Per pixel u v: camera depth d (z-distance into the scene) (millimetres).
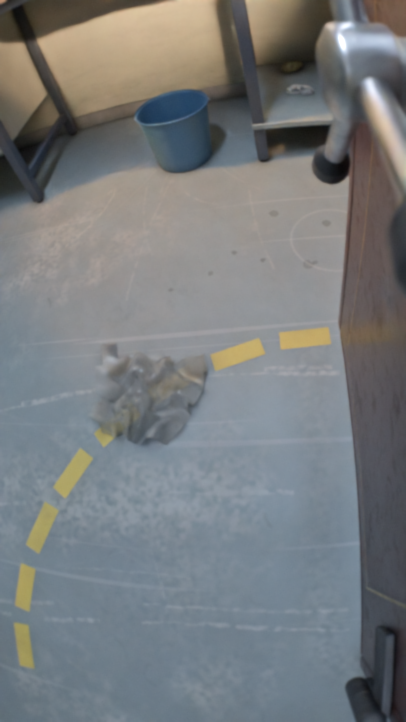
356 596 693
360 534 693
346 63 154
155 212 1335
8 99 1246
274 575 747
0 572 806
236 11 878
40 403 1038
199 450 912
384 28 149
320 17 1303
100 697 624
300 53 1476
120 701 618
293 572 744
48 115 1706
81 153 1656
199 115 1240
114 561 804
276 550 774
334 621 673
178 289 1150
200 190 1355
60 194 1512
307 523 793
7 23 1112
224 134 1523
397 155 127
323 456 860
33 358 1118
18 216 1501
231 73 1583
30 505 894
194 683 636
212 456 901
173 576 773
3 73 1177
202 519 831
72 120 1721
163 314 1115
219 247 1205
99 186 1481
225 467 883
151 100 1334
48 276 1276
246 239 1204
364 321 602
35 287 1263
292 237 1181
